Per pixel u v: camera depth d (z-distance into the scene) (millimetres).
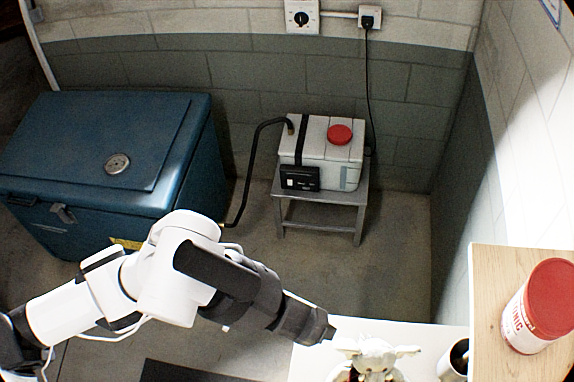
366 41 1640
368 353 871
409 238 2264
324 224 2351
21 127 1868
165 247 454
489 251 704
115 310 628
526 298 521
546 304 511
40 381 1845
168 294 430
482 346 606
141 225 1645
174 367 1917
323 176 1910
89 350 1973
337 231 2176
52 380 1858
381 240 2269
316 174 1845
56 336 646
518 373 567
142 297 436
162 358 1949
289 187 1952
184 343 1994
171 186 1586
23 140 1790
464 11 1478
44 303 646
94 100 1903
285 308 527
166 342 1999
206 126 1877
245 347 1971
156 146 1690
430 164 2217
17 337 621
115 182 1594
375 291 2100
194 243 420
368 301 2071
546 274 538
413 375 1006
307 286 2142
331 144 1843
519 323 547
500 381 565
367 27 1579
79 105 1893
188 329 2037
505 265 685
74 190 1601
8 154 1745
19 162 1705
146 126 1764
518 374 566
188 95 1881
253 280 459
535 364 569
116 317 629
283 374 1883
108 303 629
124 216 1609
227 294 470
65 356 1948
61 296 650
